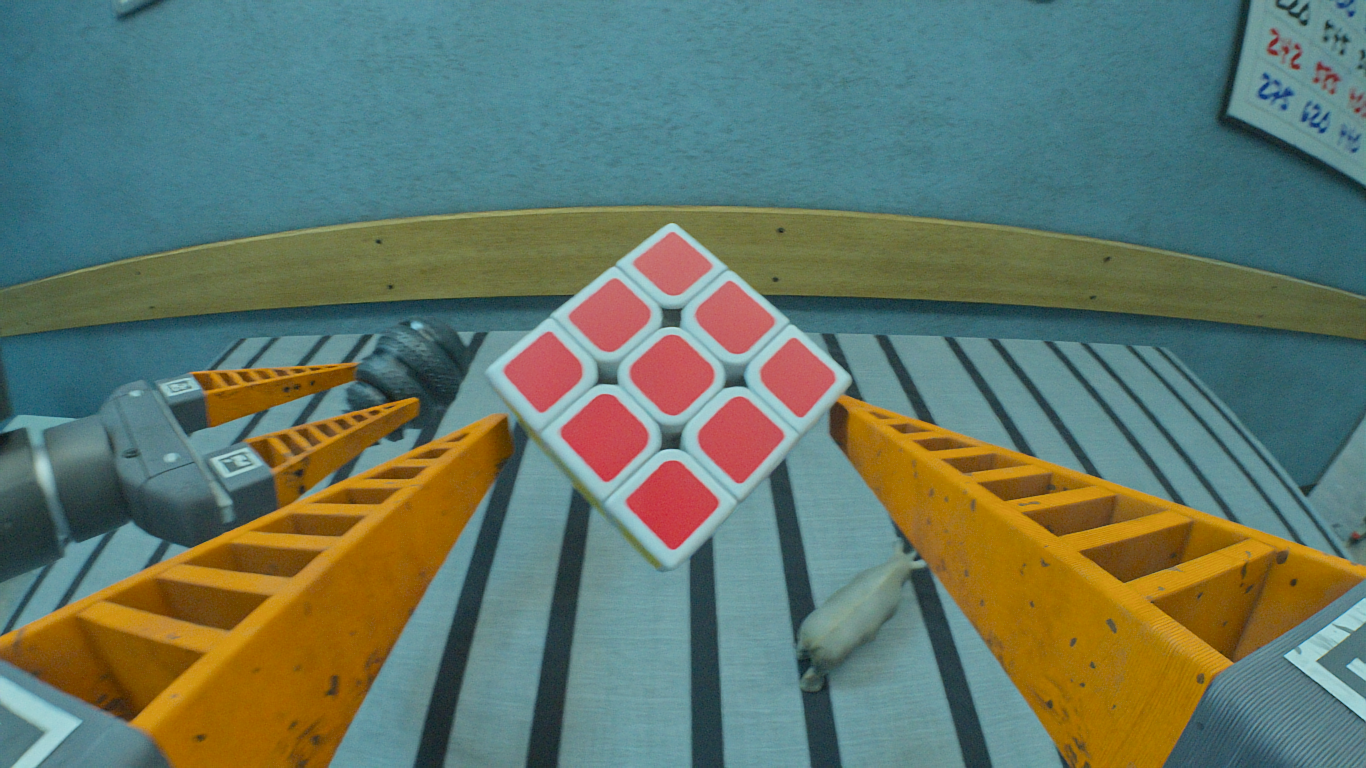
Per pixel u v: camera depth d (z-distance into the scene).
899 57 0.625
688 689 0.323
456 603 0.368
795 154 0.712
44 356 0.847
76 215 0.656
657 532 0.100
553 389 0.109
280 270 0.762
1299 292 0.794
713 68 0.641
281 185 0.694
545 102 0.661
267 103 0.613
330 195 0.714
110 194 0.648
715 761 0.283
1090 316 0.870
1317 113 0.555
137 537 0.370
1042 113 0.656
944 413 0.557
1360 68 0.468
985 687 0.311
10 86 0.462
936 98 0.656
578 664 0.335
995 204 0.748
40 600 0.282
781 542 0.423
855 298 0.851
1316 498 1.382
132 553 0.354
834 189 0.743
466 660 0.331
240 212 0.711
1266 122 0.593
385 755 0.268
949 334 0.894
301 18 0.548
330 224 0.742
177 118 0.597
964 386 0.598
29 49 0.437
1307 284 0.779
